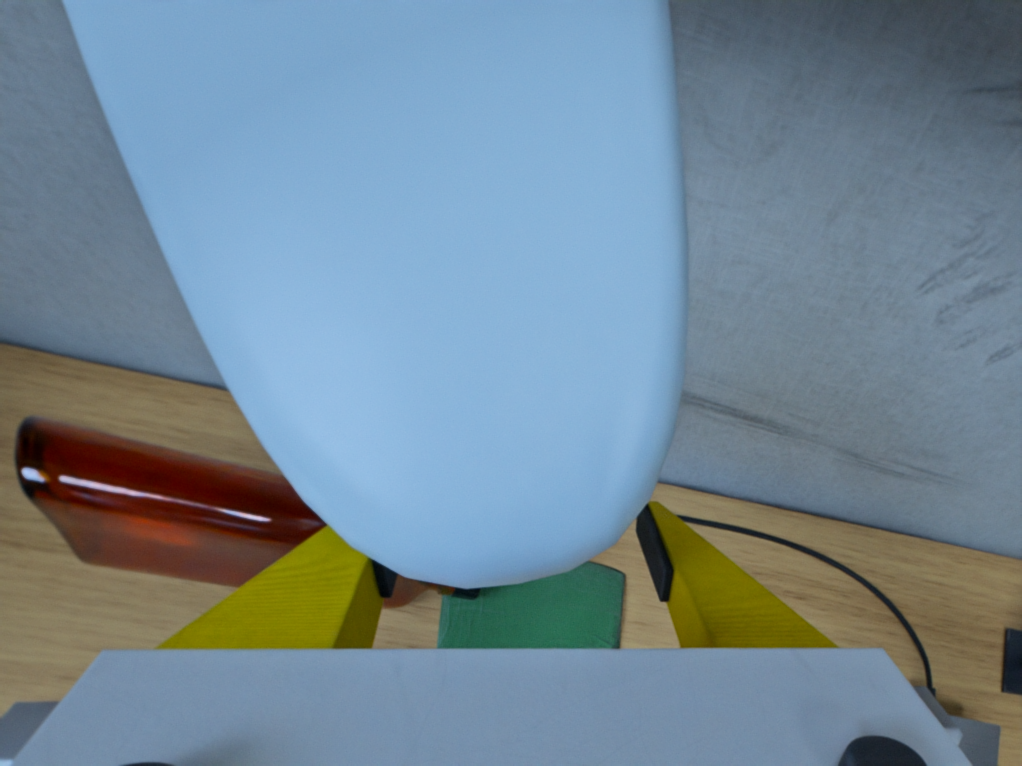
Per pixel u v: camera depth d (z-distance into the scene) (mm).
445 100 54
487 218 58
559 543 74
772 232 261
